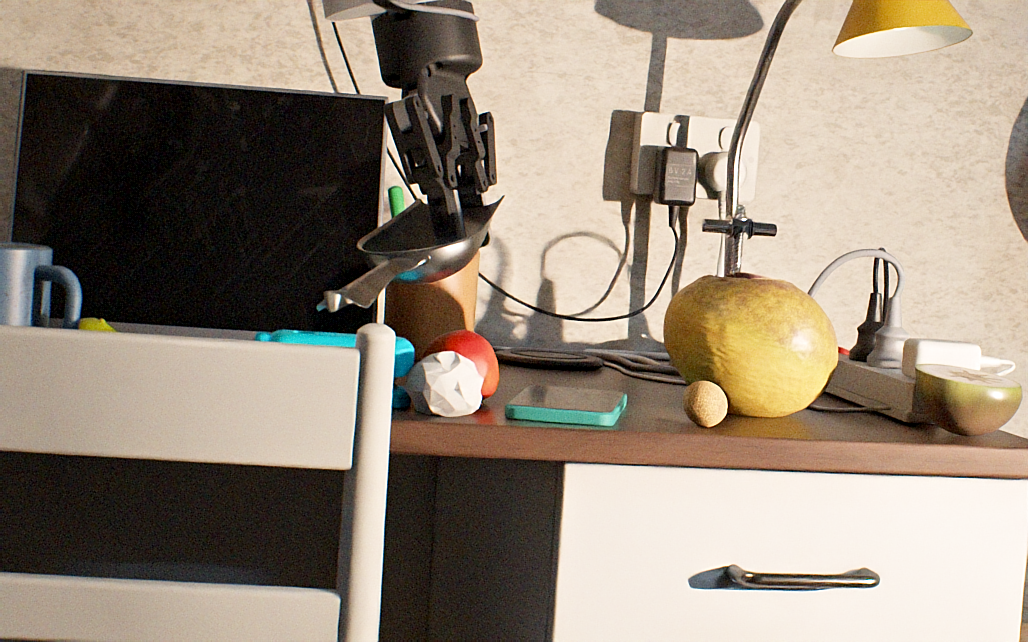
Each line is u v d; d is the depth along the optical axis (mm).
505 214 2046
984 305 2192
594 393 1608
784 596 1534
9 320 1386
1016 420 2210
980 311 2191
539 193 2054
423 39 1551
